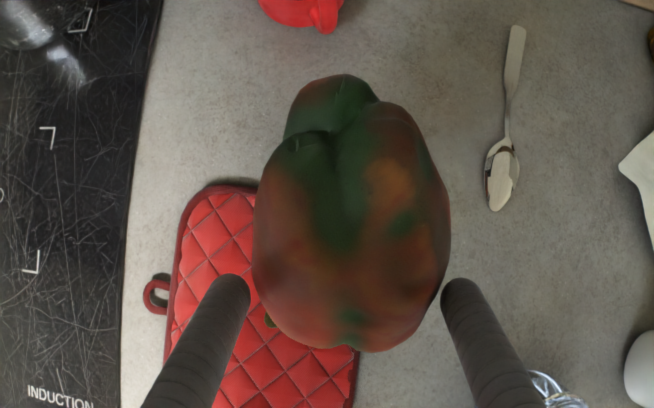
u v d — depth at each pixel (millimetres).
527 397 89
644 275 318
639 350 284
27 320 284
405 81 326
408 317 131
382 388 298
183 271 291
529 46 337
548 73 335
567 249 317
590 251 318
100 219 297
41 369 280
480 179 320
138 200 306
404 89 325
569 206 321
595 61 340
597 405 303
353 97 121
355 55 327
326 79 125
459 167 320
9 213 293
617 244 320
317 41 327
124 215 299
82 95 307
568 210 321
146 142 311
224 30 325
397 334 137
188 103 316
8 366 278
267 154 314
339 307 128
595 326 310
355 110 122
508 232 316
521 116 328
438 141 322
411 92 325
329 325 136
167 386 93
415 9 335
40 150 300
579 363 306
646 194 305
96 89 308
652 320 313
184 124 314
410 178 109
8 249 289
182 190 308
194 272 291
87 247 294
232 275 152
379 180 107
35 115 304
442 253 128
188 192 308
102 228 296
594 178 325
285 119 318
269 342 288
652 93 340
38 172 298
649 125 336
